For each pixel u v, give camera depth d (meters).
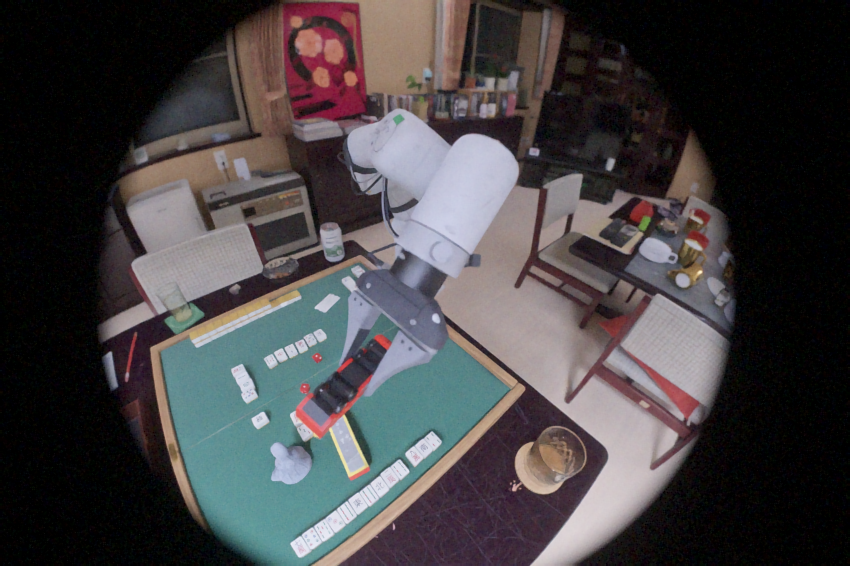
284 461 0.397
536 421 0.535
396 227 0.905
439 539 0.386
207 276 0.957
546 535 0.384
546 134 2.787
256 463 0.450
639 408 1.130
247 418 0.511
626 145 3.282
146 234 1.437
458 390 0.575
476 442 0.505
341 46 1.741
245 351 0.632
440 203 0.254
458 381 0.591
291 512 0.396
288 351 0.619
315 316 0.724
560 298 1.688
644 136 2.800
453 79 2.321
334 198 2.026
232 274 1.010
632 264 0.975
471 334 1.455
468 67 2.905
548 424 0.530
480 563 0.358
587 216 2.619
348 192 2.073
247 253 1.013
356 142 0.497
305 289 0.804
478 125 2.491
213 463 0.440
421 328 0.260
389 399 0.557
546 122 2.714
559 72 3.235
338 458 0.467
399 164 0.292
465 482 0.452
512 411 0.552
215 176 1.736
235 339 0.657
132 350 0.614
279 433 0.494
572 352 1.375
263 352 0.632
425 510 0.418
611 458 0.974
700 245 0.946
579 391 1.092
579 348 1.395
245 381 0.555
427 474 0.444
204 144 1.578
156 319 0.707
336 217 2.110
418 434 0.505
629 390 0.938
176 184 1.516
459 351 0.651
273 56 1.465
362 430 0.507
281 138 1.883
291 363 0.613
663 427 1.051
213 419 0.503
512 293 1.713
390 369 0.276
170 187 1.485
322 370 0.603
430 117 2.389
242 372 0.576
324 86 1.814
